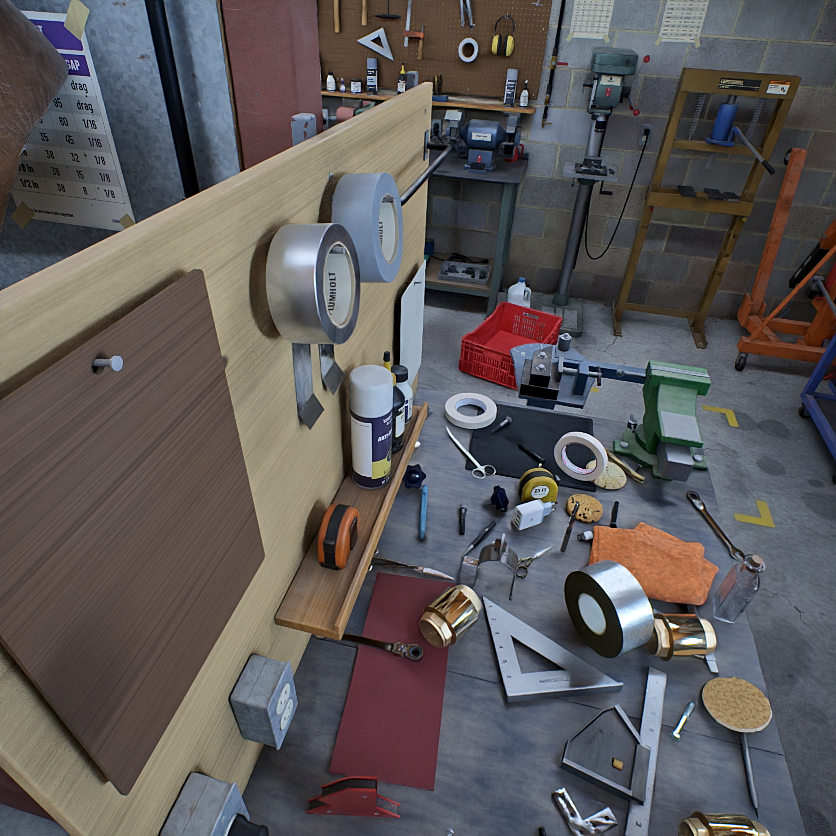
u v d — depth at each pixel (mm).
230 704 624
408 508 1126
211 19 671
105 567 346
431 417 1372
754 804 728
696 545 1038
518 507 1077
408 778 735
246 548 539
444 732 787
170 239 382
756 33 3011
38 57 669
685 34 3081
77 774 386
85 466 315
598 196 3671
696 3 2995
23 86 648
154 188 821
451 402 1394
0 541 269
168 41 675
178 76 719
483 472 1212
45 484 290
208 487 451
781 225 3171
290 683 666
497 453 1270
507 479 1207
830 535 2333
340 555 754
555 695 828
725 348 3586
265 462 601
